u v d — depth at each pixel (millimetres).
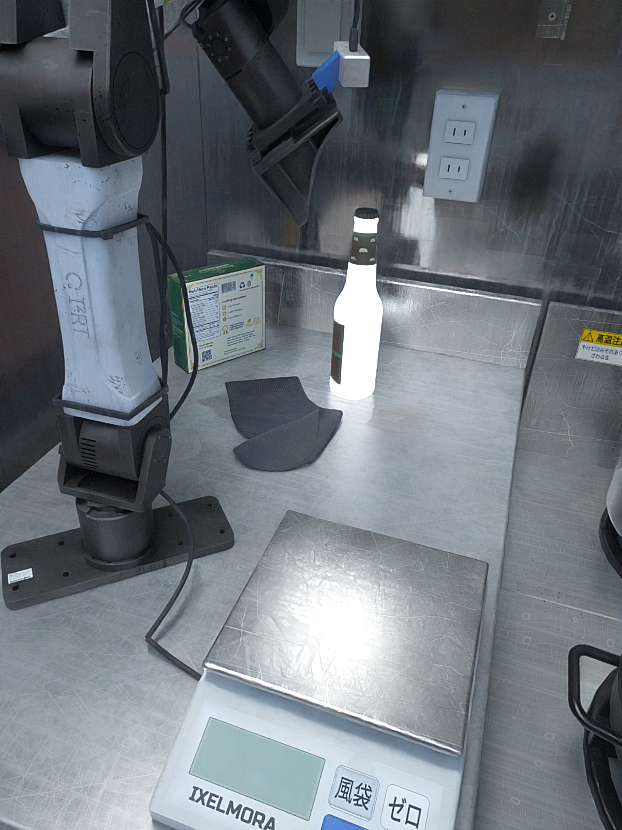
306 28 782
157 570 582
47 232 442
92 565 566
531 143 808
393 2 781
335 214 935
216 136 935
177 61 900
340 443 754
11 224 1139
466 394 857
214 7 567
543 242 862
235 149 936
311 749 410
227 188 970
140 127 416
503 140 816
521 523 856
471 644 453
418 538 627
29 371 1314
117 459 522
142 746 449
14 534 615
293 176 668
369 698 416
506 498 681
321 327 992
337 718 423
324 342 971
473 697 488
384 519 648
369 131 863
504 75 781
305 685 422
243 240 1005
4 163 1079
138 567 571
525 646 695
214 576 578
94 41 373
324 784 399
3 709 469
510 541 827
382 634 458
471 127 783
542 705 638
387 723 403
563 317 871
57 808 415
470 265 909
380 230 925
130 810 415
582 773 585
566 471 953
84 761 440
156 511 631
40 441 1416
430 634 459
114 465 526
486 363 931
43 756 442
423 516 653
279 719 423
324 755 408
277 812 393
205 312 849
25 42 396
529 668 672
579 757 597
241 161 942
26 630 525
